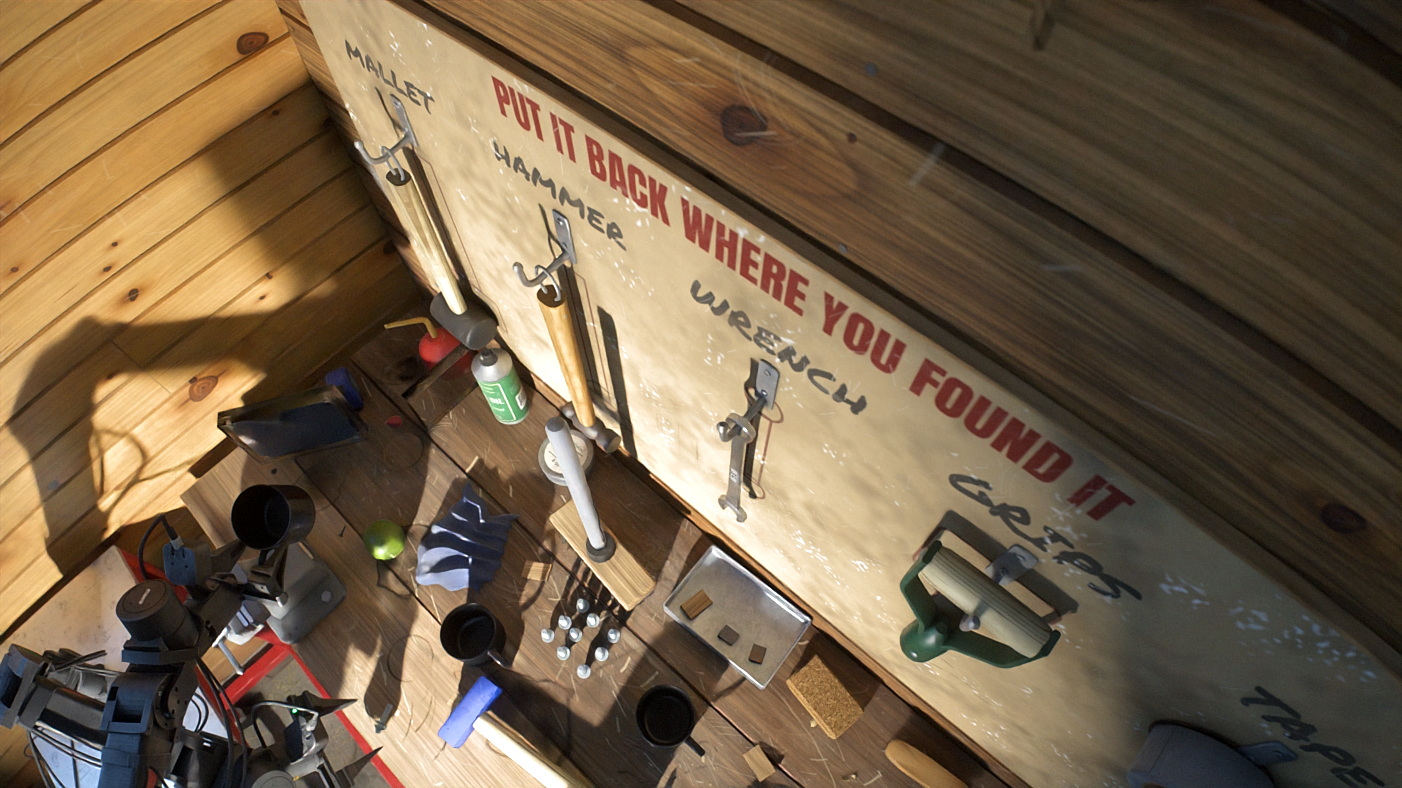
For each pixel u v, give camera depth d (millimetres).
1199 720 524
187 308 1087
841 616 957
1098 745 680
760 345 611
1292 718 441
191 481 1293
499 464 1264
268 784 822
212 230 1044
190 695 724
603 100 556
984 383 448
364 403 1323
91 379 1014
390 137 903
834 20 363
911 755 1006
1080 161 322
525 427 1301
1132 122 292
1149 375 375
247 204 1067
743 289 569
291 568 1092
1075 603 542
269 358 1281
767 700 1076
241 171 1026
